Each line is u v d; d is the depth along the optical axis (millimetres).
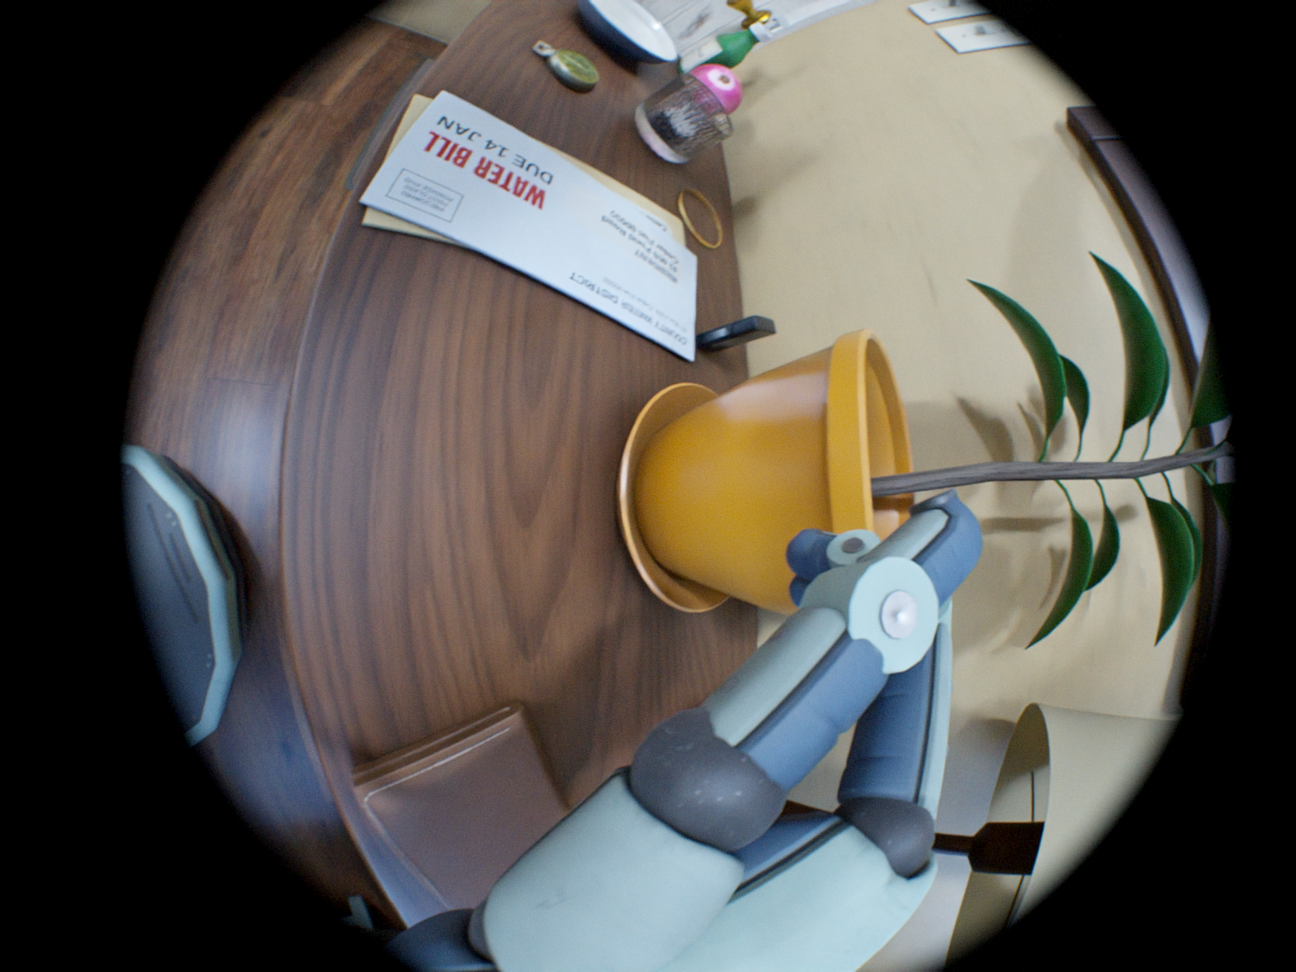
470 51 135
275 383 518
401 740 115
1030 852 82
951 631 238
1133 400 102
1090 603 166
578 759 182
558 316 202
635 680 223
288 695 463
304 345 101
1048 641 184
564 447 201
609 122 239
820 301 325
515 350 181
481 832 115
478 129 148
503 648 162
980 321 232
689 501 184
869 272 293
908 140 252
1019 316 140
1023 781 156
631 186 256
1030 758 158
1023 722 164
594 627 205
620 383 236
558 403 200
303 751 446
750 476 156
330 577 107
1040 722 153
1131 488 150
